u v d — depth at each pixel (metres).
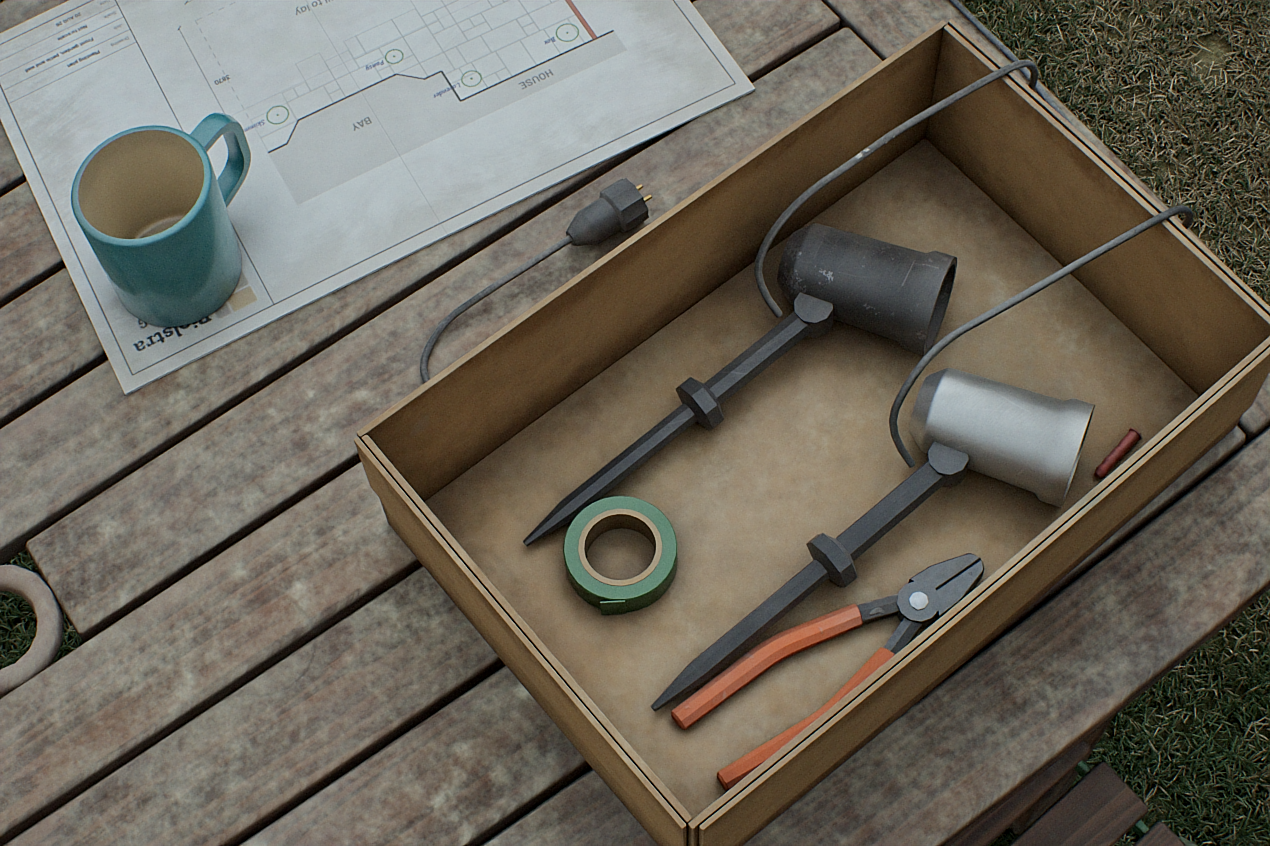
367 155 1.162
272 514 1.065
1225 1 2.104
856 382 1.077
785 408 1.072
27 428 1.089
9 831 0.982
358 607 1.043
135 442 1.082
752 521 1.041
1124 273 1.056
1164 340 1.063
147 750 1.000
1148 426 1.058
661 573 1.010
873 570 1.026
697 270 1.075
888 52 1.187
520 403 1.047
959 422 1.013
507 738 0.996
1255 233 1.963
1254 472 1.047
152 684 1.015
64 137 1.179
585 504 1.036
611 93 1.176
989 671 1.001
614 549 1.037
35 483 1.072
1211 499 1.041
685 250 1.046
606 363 1.083
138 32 1.215
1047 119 1.027
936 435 1.020
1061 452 0.994
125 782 0.990
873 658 0.994
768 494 1.048
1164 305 1.041
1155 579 1.021
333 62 1.196
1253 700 1.730
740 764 0.970
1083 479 1.045
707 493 1.050
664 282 1.058
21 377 1.104
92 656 1.023
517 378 1.023
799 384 1.078
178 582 1.043
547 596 1.026
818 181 1.034
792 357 1.086
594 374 1.083
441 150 1.162
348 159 1.161
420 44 1.200
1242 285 0.975
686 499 1.049
